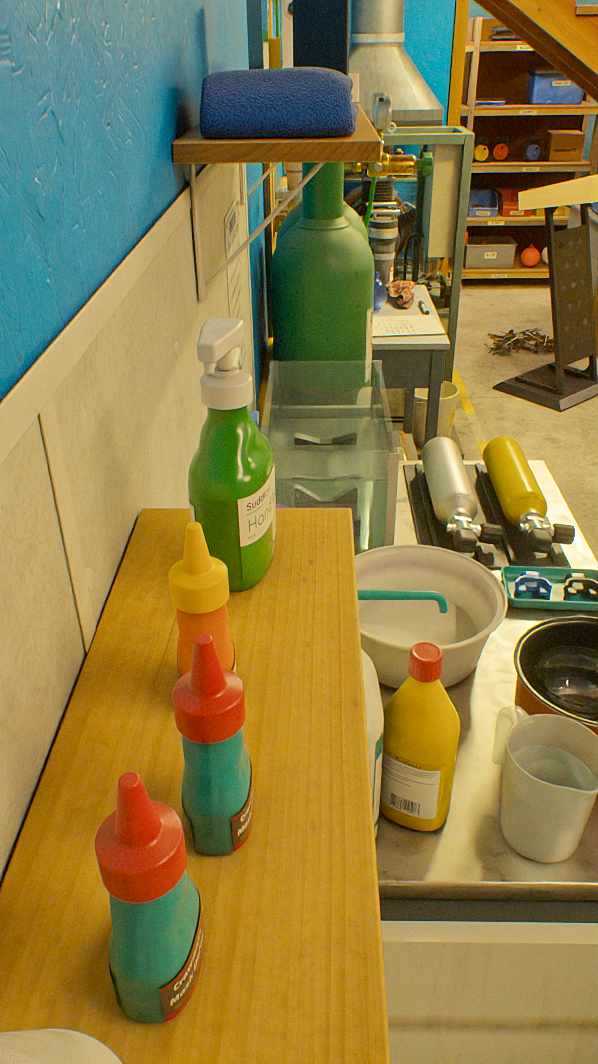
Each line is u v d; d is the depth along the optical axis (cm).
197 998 29.9
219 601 39.8
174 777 38.8
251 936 31.9
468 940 86.9
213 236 105.3
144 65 65.0
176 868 26.6
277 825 36.4
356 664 45.7
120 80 57.1
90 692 44.0
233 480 47.5
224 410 47.6
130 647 47.2
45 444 40.0
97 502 49.9
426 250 360.7
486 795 99.7
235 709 32.1
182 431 81.1
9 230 36.5
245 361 151.6
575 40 423.0
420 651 85.6
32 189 39.5
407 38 412.5
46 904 33.2
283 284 176.3
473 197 627.8
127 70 59.2
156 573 53.7
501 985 90.2
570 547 147.5
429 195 350.9
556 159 589.8
